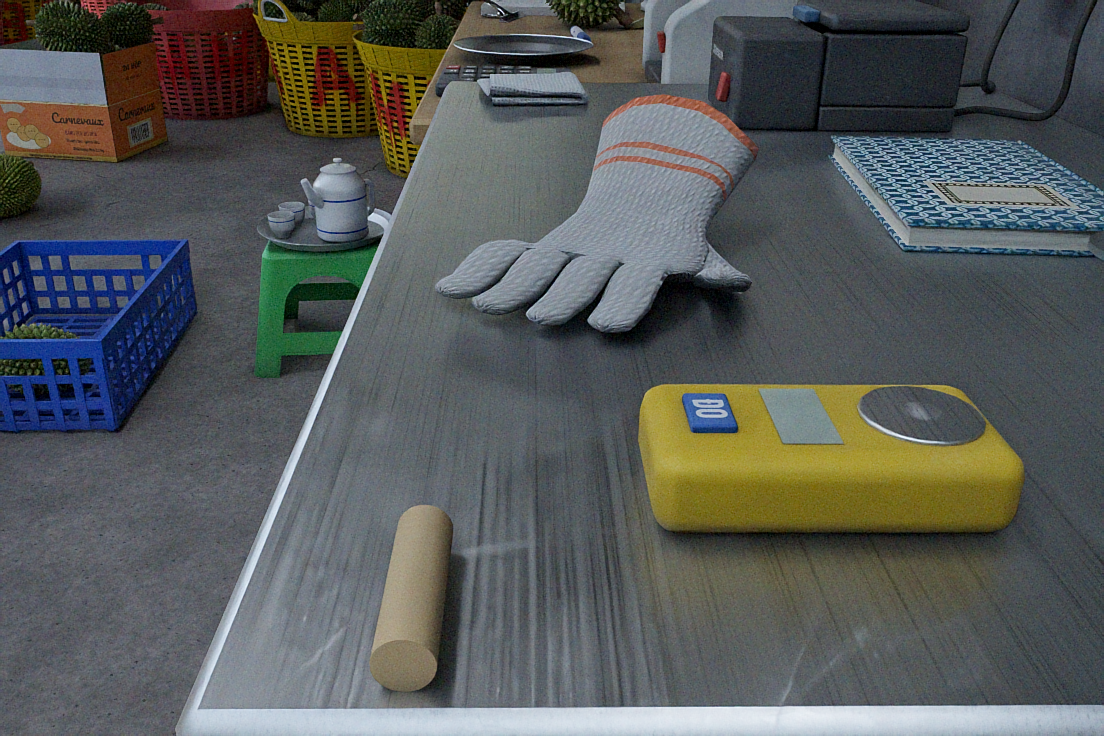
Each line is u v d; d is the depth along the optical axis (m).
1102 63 0.885
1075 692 0.245
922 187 0.602
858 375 0.405
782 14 1.106
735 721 0.238
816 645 0.259
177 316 2.348
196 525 1.696
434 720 0.237
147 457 1.894
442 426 0.362
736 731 0.238
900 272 0.515
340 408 0.373
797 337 0.438
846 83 0.799
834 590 0.280
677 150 0.548
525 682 0.246
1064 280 0.508
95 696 1.338
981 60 1.122
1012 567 0.291
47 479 1.820
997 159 0.668
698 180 0.535
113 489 1.793
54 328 2.057
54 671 1.379
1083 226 0.535
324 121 4.263
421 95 3.505
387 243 0.546
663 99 0.570
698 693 0.243
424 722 0.237
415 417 0.368
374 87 3.626
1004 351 0.428
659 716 0.238
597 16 1.745
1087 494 0.327
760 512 0.295
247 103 4.658
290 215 2.227
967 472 0.292
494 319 0.452
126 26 3.882
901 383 0.399
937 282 0.503
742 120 0.809
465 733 0.236
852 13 0.782
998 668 0.253
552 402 0.380
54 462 1.873
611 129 0.569
